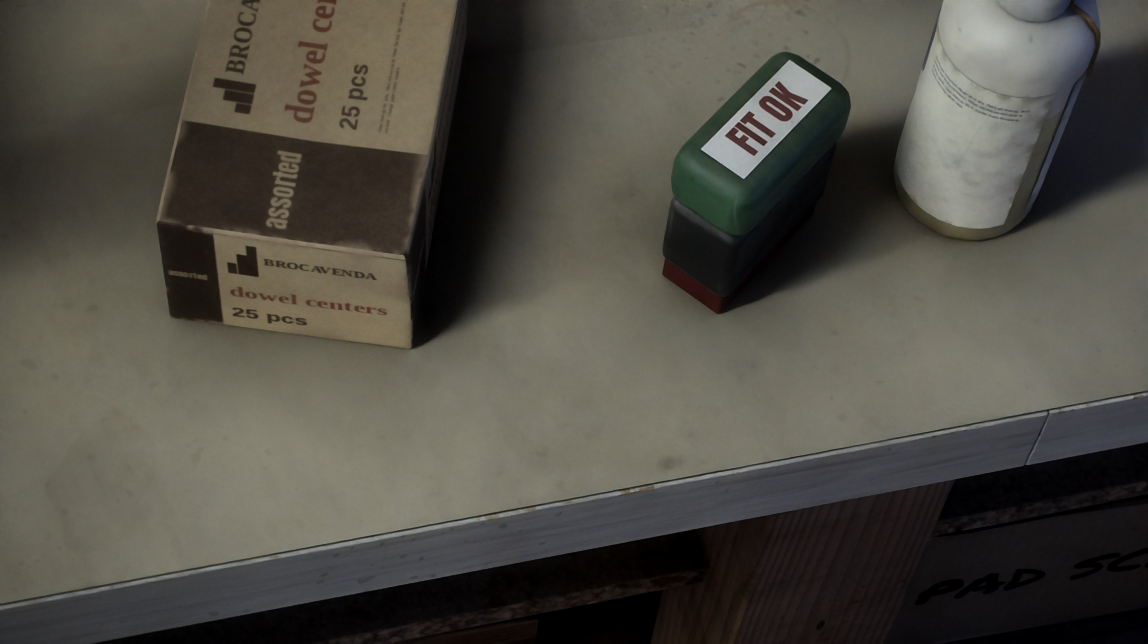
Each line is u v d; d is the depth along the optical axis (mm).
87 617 846
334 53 879
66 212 903
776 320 913
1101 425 926
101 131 922
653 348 901
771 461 929
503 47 961
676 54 968
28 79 930
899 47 981
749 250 883
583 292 910
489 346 894
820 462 890
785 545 1174
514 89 951
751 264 897
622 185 935
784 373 902
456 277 907
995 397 906
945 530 1325
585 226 924
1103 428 928
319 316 875
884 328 916
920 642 1596
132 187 912
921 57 980
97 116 925
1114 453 1345
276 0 887
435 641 1509
